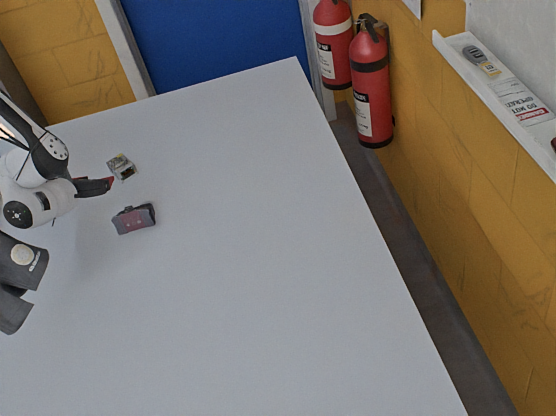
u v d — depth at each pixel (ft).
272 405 3.551
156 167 5.530
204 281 4.379
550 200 3.786
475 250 5.498
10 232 5.264
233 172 5.244
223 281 4.342
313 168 5.064
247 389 3.662
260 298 4.158
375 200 8.462
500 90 3.616
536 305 4.464
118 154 5.812
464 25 4.347
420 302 7.064
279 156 5.277
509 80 3.670
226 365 3.817
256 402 3.586
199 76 9.576
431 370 3.508
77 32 8.161
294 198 4.838
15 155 4.071
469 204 5.311
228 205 4.939
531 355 4.845
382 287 4.016
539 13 3.234
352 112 9.613
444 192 5.942
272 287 4.208
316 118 5.582
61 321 4.377
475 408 6.012
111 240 4.916
